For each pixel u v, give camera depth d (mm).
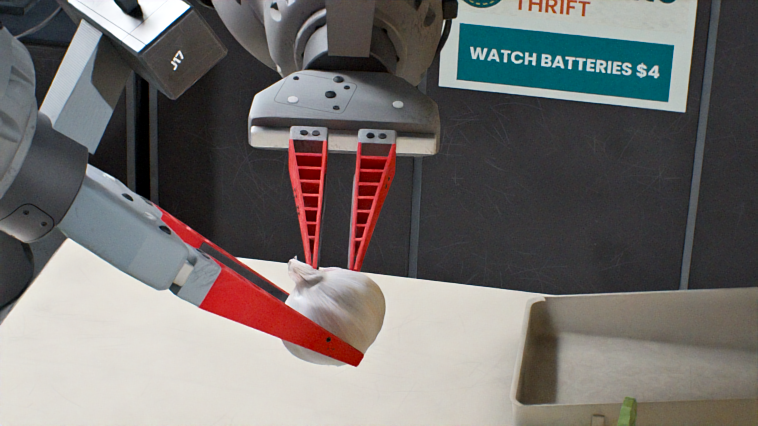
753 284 2717
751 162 2640
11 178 754
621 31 2592
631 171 2680
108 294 1424
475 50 2643
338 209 2790
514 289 2791
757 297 1353
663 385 1327
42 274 1449
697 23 2571
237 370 1328
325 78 1013
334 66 1020
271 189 2796
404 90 1006
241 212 2821
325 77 1013
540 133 2681
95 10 784
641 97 2626
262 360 1343
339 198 2782
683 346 1374
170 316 1396
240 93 2741
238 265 879
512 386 1261
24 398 1281
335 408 1287
